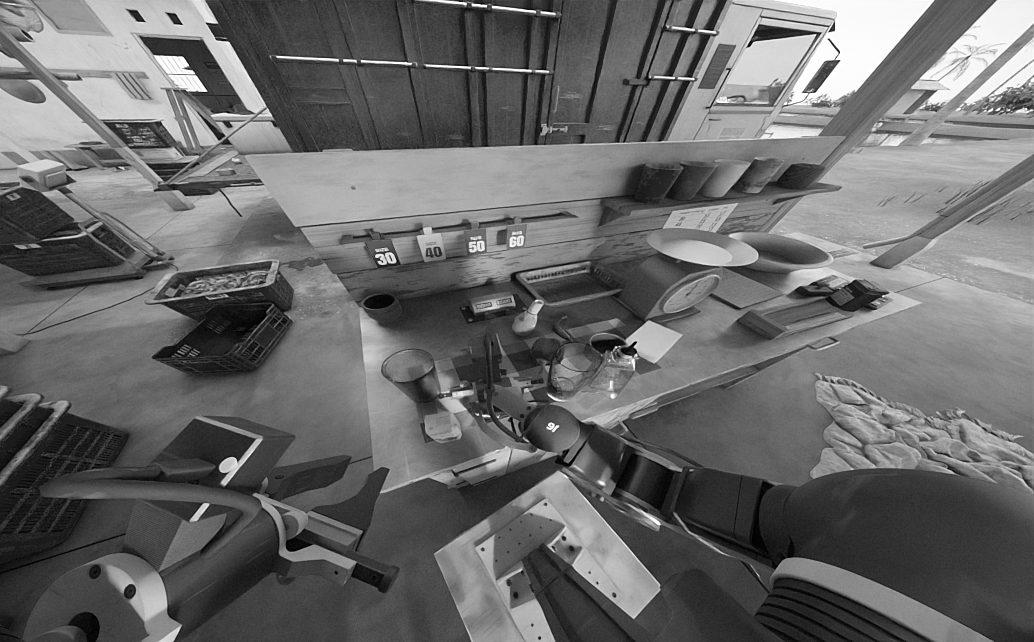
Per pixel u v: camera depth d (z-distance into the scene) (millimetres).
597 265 911
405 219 606
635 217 844
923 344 1740
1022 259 2731
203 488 107
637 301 740
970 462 1153
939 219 2268
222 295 1603
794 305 776
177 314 1830
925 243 2299
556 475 720
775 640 104
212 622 782
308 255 2512
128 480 92
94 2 3768
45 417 957
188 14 4075
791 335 713
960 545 113
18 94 4108
